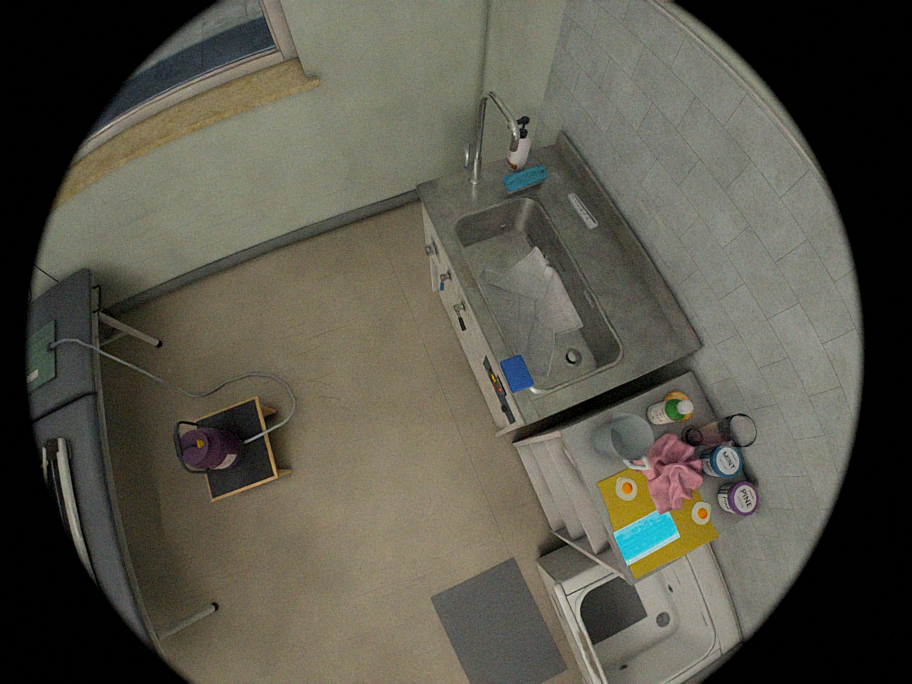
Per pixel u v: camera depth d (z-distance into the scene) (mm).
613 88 933
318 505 1764
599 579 1223
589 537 1184
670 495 947
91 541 1133
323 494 1780
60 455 1177
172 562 1669
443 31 1367
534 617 1600
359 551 1701
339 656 1555
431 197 1214
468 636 1579
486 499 1769
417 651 1564
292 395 1915
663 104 805
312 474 1808
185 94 1318
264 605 1620
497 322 1079
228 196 1715
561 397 1012
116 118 1250
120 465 1812
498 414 1616
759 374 835
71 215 1356
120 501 1754
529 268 1331
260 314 2069
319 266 2157
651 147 903
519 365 1006
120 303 2008
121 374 1968
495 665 1537
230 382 1951
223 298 2103
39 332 1377
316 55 1277
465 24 1367
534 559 1684
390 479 1800
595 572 1225
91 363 1379
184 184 1543
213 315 2071
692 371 1076
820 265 592
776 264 694
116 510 1281
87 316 1433
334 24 1192
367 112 1606
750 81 569
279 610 1615
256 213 1892
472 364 1788
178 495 1771
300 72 1358
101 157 1267
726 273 834
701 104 707
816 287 618
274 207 1908
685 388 1055
